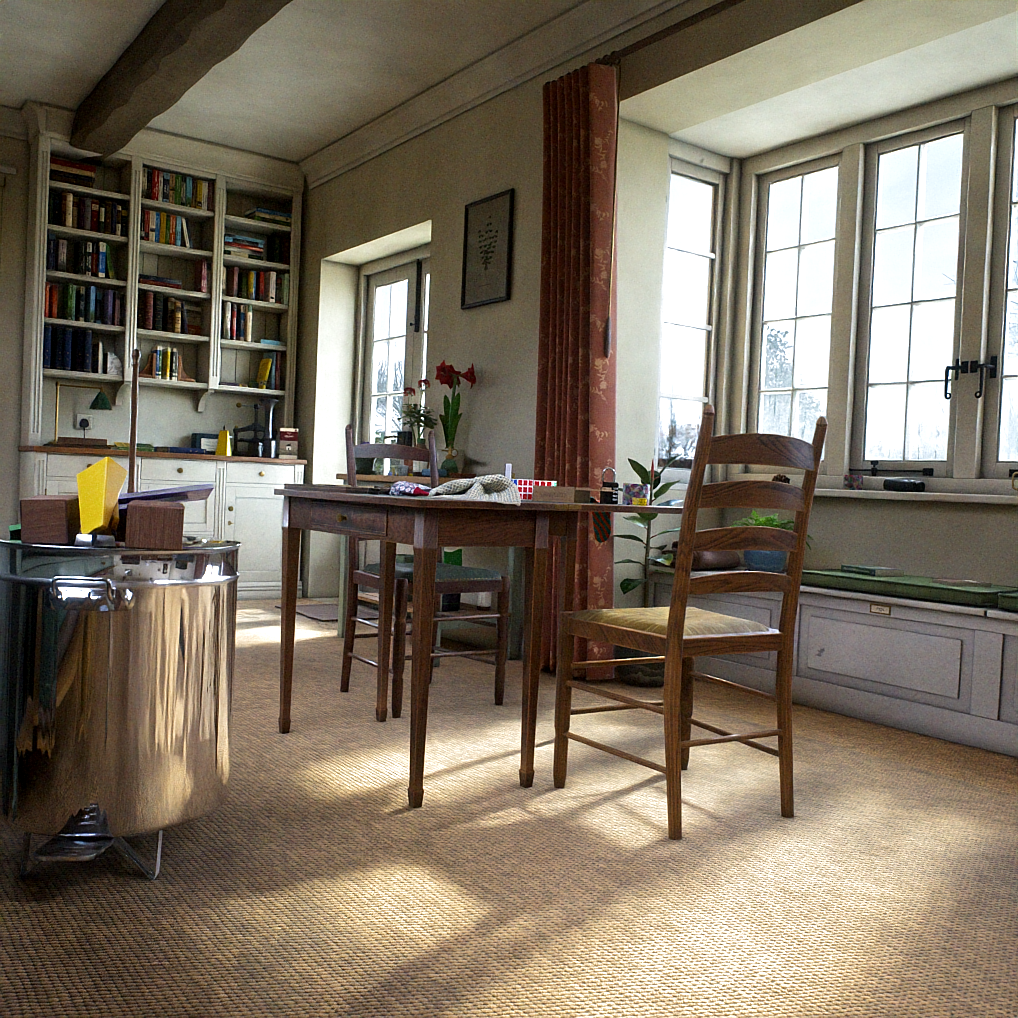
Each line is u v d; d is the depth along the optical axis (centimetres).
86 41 450.3
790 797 236.2
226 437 587.4
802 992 152.8
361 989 148.2
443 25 420.8
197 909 172.8
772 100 385.2
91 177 554.8
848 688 348.9
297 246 625.9
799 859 209.2
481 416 468.3
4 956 152.8
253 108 526.3
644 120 412.5
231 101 517.5
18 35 446.3
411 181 525.3
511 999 147.2
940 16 311.4
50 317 549.7
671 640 219.4
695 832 223.4
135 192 566.3
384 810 229.3
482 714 328.8
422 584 229.1
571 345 391.4
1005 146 360.1
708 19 356.0
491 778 257.9
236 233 625.3
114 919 167.4
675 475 446.4
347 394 628.0
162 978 148.6
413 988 149.2
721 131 421.0
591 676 386.1
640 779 262.6
